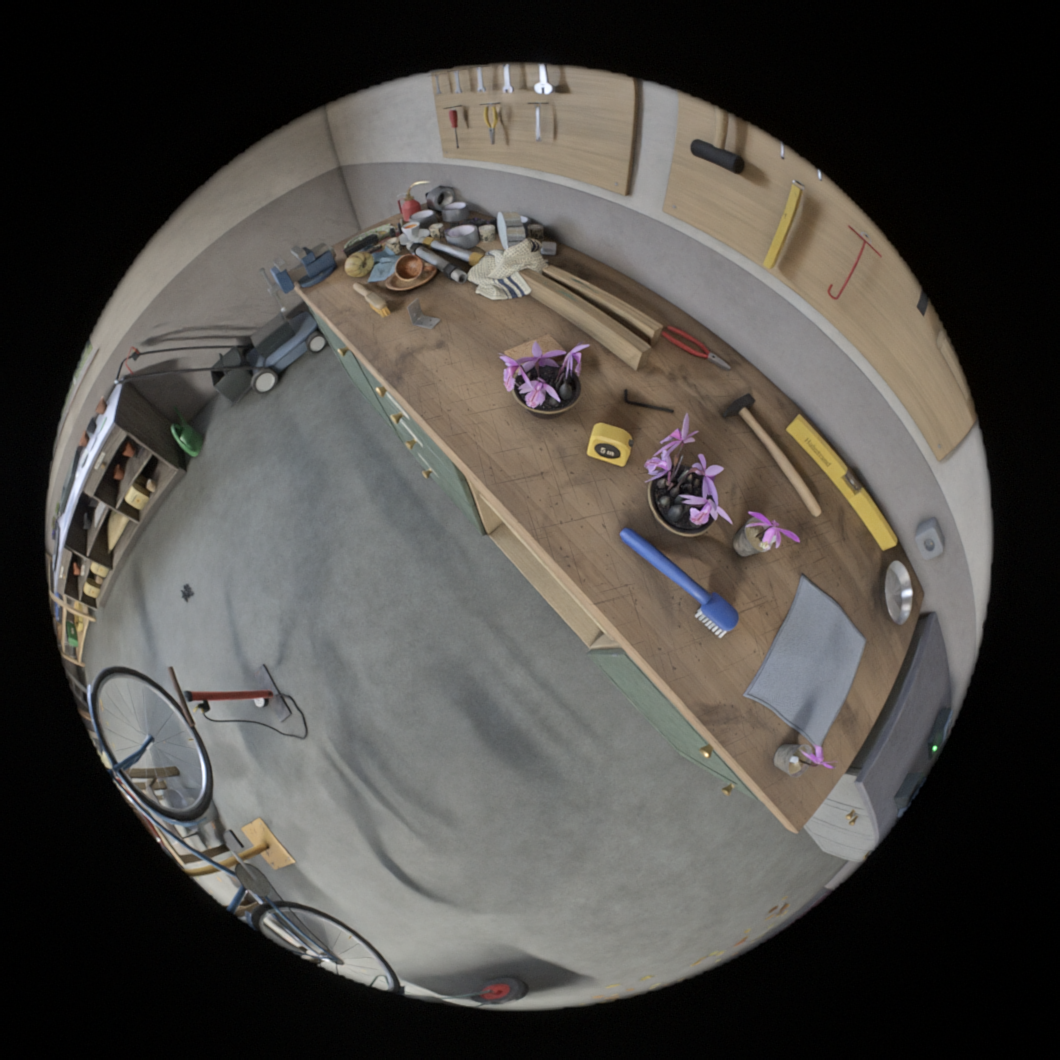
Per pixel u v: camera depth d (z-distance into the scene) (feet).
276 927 2.352
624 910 3.138
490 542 4.991
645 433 2.142
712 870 3.245
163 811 1.412
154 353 4.098
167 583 4.964
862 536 1.872
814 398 2.029
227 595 4.866
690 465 2.068
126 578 5.035
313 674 4.479
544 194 2.472
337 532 5.123
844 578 1.793
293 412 5.933
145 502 5.117
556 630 4.606
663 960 2.386
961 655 1.064
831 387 1.820
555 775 4.012
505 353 2.267
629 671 2.710
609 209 2.184
